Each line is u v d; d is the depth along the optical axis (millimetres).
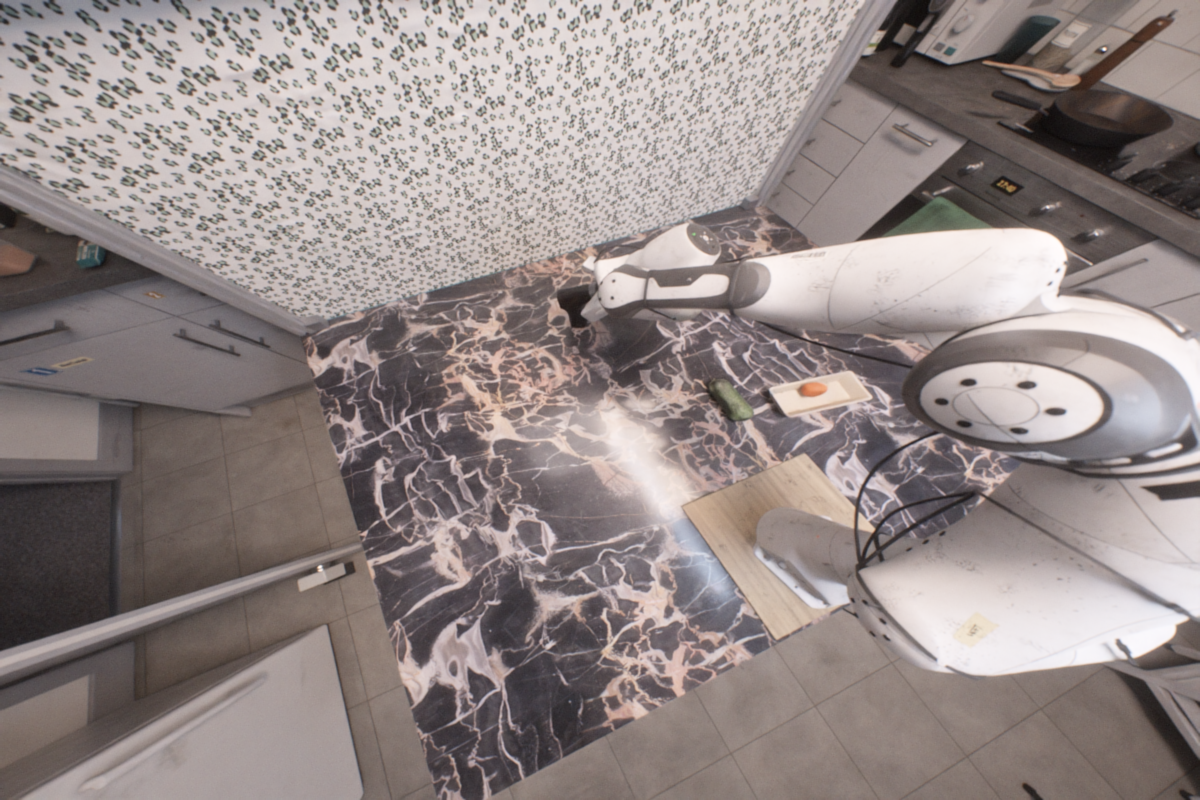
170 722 686
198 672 1075
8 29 328
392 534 640
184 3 350
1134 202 769
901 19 1004
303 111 465
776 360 809
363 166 558
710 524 639
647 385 779
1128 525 194
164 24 358
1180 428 158
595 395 768
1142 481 187
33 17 327
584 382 783
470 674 547
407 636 570
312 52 416
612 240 990
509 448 714
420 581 606
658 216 965
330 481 1339
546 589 600
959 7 952
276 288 718
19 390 1179
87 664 1002
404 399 764
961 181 1010
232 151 477
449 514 656
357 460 703
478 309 878
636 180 807
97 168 442
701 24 545
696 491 674
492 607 588
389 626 576
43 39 340
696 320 861
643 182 821
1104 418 160
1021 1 907
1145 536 190
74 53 354
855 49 658
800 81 716
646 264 502
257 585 843
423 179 615
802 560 522
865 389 734
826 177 1336
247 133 465
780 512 630
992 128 898
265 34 389
